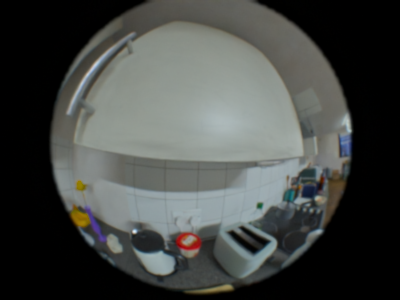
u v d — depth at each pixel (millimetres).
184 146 79
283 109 162
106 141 57
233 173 447
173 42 102
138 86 74
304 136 392
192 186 379
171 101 82
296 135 174
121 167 304
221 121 94
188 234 279
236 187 440
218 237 222
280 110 152
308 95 142
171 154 75
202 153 83
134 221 256
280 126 137
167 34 105
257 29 197
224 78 110
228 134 94
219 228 370
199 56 108
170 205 335
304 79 406
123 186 290
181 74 91
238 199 432
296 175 727
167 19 176
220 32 197
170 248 218
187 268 80
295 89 655
